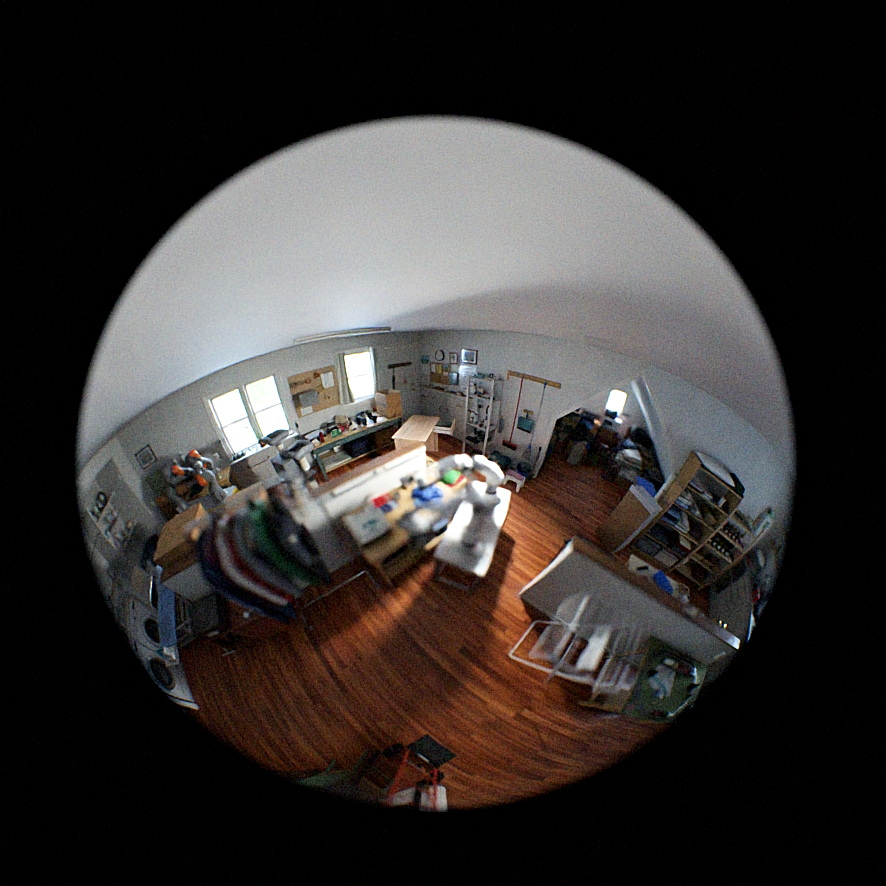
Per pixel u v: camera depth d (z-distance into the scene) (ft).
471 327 7.640
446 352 11.080
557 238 0.447
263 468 8.824
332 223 0.368
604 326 2.027
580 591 3.279
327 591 5.260
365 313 3.196
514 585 5.621
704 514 2.807
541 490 9.558
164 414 3.266
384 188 0.208
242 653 2.329
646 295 0.558
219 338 1.374
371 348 10.012
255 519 2.361
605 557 2.800
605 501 8.508
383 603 5.176
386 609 5.009
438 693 2.786
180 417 4.097
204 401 4.923
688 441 3.468
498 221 0.434
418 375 13.808
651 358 2.770
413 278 1.434
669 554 4.124
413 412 15.384
